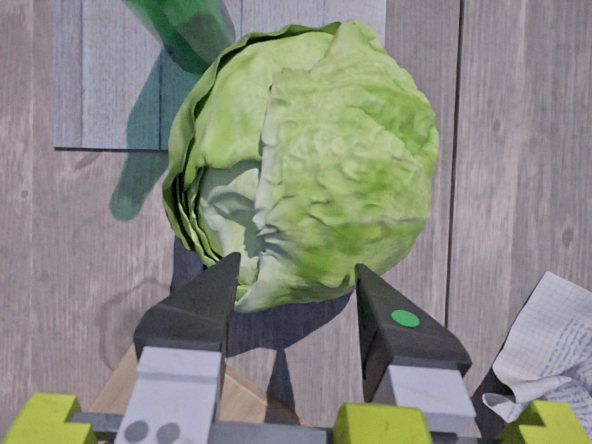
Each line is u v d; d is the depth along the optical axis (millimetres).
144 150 308
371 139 158
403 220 177
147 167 309
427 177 183
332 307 306
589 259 296
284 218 166
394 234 181
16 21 309
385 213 165
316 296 202
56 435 105
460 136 297
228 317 127
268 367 310
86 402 318
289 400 310
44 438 104
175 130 192
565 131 293
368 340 140
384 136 161
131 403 103
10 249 316
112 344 316
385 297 147
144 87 302
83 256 314
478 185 298
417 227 189
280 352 309
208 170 187
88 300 315
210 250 206
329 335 307
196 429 100
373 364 132
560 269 297
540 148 294
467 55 294
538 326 299
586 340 295
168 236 310
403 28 295
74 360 318
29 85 310
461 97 296
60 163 312
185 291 134
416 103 175
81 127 305
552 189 295
